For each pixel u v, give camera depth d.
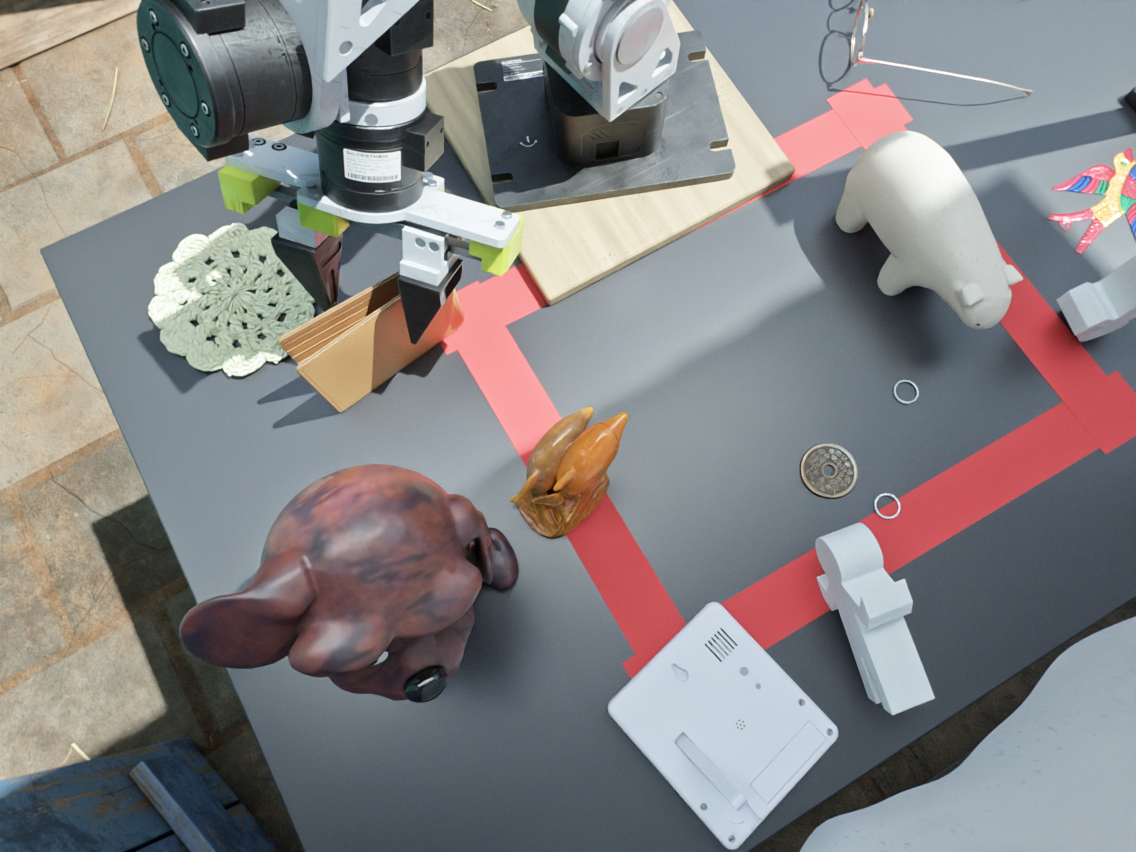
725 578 0.527
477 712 0.503
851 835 0.448
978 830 0.393
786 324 0.577
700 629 0.502
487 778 0.493
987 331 0.577
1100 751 0.402
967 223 0.507
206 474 0.544
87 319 0.574
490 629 0.517
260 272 0.581
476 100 0.612
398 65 0.370
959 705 0.507
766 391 0.563
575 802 0.489
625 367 0.567
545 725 0.501
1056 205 0.605
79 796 0.870
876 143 0.539
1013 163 0.615
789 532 0.536
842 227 0.594
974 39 0.646
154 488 0.541
